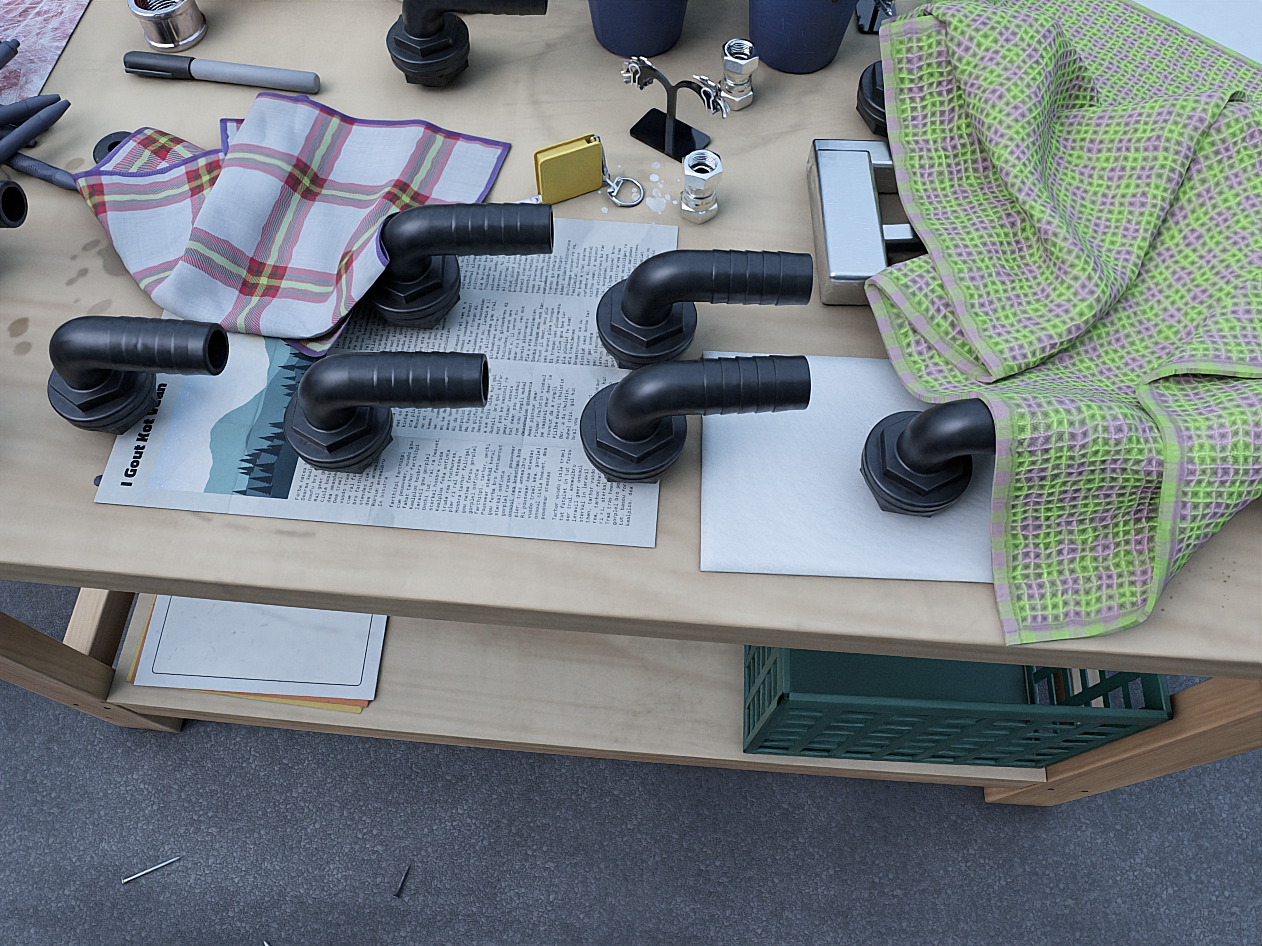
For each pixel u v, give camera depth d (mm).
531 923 1101
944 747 906
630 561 463
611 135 593
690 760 1034
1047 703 1223
